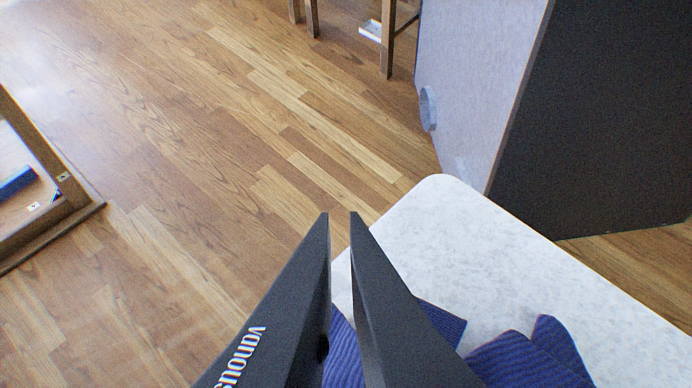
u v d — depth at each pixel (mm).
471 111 1303
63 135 1891
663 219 1491
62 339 1443
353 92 1960
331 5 2279
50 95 2017
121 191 1733
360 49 2101
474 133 1302
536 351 452
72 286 1536
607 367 459
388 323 79
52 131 1905
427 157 1763
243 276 1531
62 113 1957
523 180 1226
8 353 1426
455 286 509
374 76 2006
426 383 69
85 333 1450
